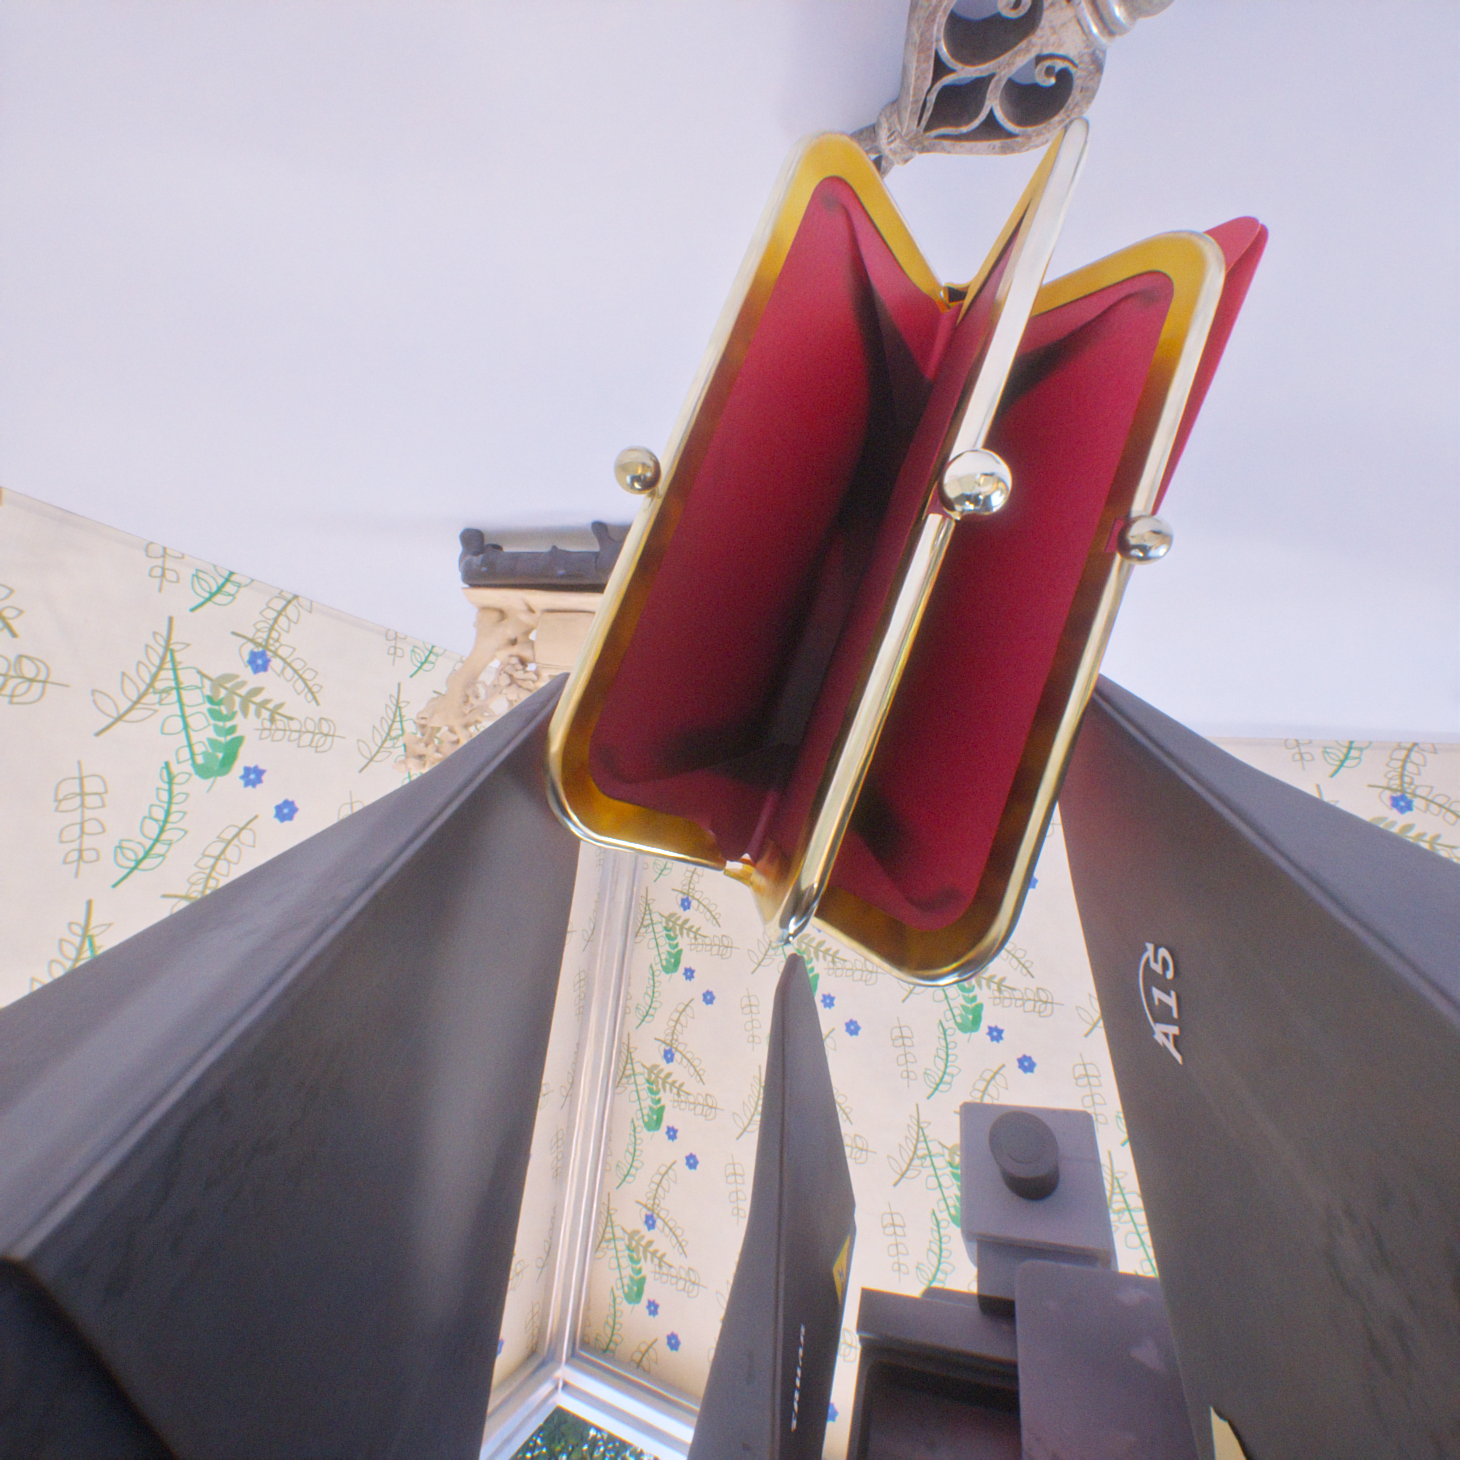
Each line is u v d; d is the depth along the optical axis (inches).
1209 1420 2.35
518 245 7.26
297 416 11.00
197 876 18.57
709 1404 4.30
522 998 2.95
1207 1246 2.32
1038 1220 6.80
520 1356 30.30
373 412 10.66
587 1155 32.39
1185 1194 2.44
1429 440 8.84
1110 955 2.92
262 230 7.40
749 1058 32.02
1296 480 9.99
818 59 5.26
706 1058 32.81
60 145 6.64
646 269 7.40
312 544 16.58
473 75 5.62
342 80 5.77
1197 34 4.86
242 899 2.01
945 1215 27.57
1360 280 6.66
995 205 6.28
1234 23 4.78
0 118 6.42
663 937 35.11
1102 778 2.92
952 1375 5.59
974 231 6.56
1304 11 4.68
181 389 10.57
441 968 2.36
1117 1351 5.12
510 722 3.06
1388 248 6.31
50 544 15.78
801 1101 5.06
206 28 5.48
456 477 12.48
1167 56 5.01
